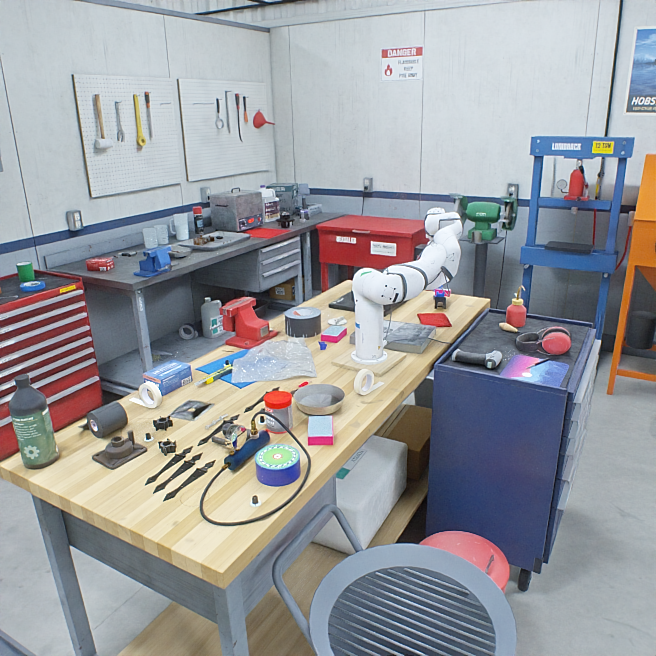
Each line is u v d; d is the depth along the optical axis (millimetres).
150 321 4155
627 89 3647
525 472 1918
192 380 1862
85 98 3366
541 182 3864
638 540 2365
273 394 1555
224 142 4501
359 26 4399
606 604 2058
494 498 2013
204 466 1401
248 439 1458
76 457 1451
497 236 4239
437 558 1491
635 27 3514
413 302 2585
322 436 1476
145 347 3193
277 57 4836
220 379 1870
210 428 1577
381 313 1895
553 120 3932
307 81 4769
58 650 1921
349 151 4783
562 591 2125
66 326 2967
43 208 3276
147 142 3832
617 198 3583
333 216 4808
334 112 4738
